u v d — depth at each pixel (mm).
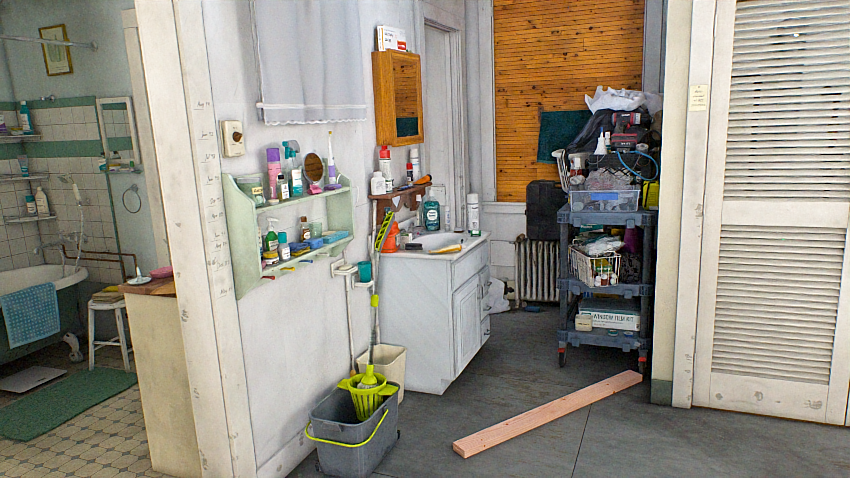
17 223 3989
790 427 2666
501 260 4636
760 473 2344
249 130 2168
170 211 1997
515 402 3005
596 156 3348
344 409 2696
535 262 4344
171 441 2451
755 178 2576
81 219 3846
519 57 4256
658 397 2915
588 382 3192
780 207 2548
